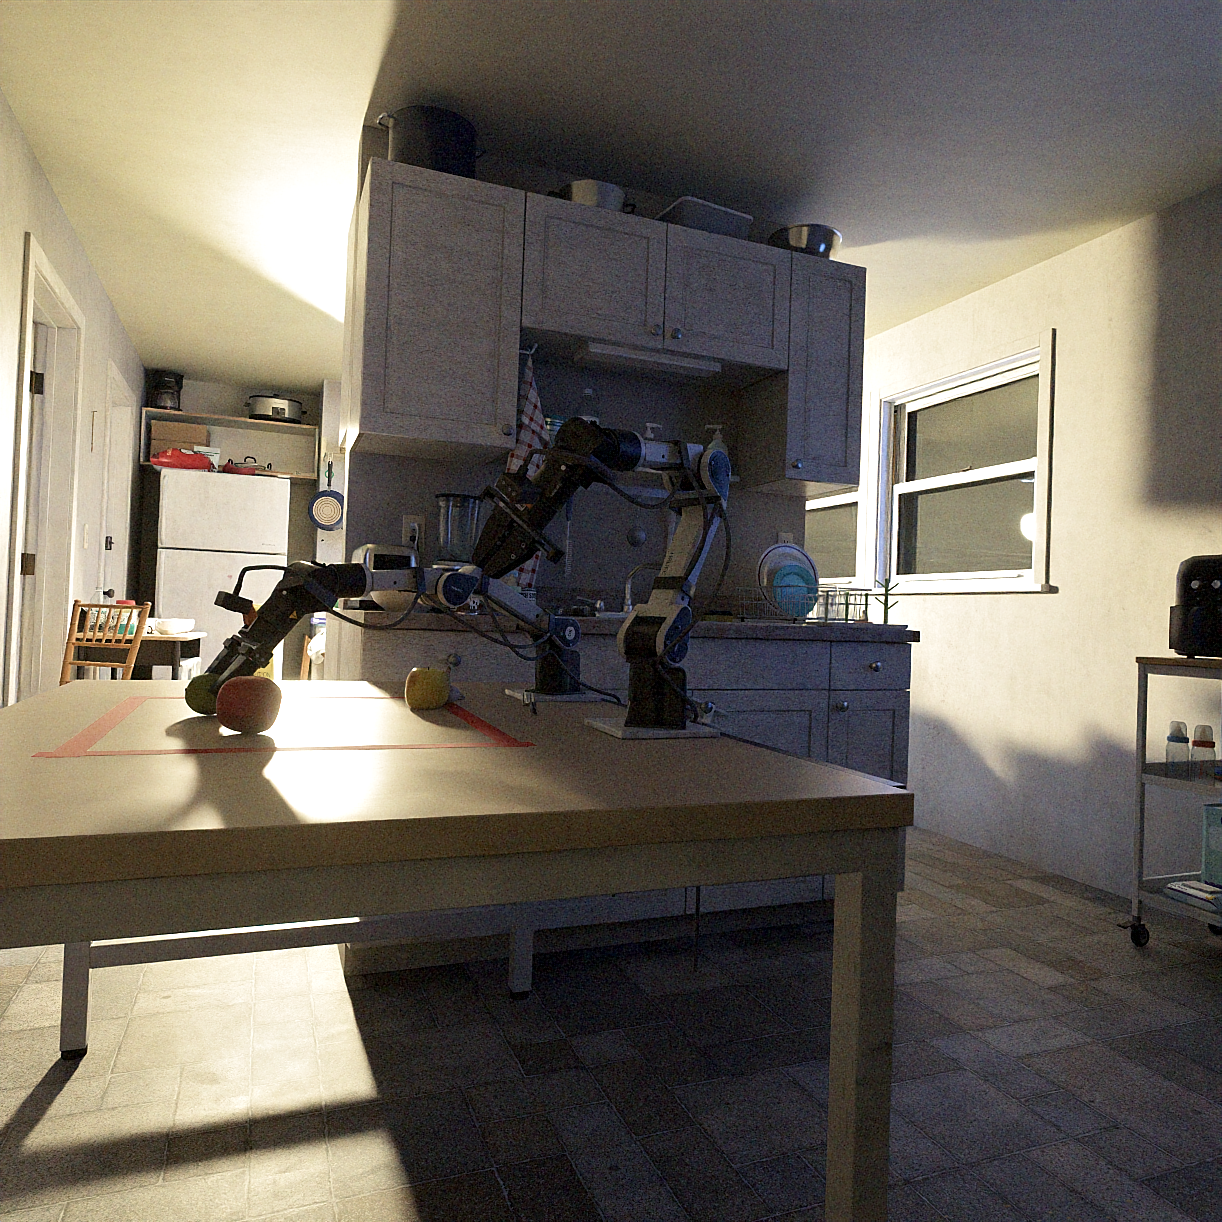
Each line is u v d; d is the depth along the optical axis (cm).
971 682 373.3
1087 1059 187.2
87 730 110.0
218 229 344.8
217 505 515.3
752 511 317.2
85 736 105.2
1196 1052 192.1
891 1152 151.6
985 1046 191.3
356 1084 167.0
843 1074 88.9
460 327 244.9
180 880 64.7
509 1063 176.8
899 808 87.9
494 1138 151.4
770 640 250.2
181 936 180.1
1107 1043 194.8
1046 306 344.6
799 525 324.8
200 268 385.9
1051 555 337.7
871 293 386.7
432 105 254.7
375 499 267.1
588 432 115.6
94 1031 183.7
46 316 343.3
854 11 209.3
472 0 210.3
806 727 255.5
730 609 311.5
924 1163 148.8
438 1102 161.9
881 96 242.5
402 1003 201.9
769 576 292.7
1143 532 302.5
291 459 604.3
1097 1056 188.6
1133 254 310.3
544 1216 132.3
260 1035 184.6
